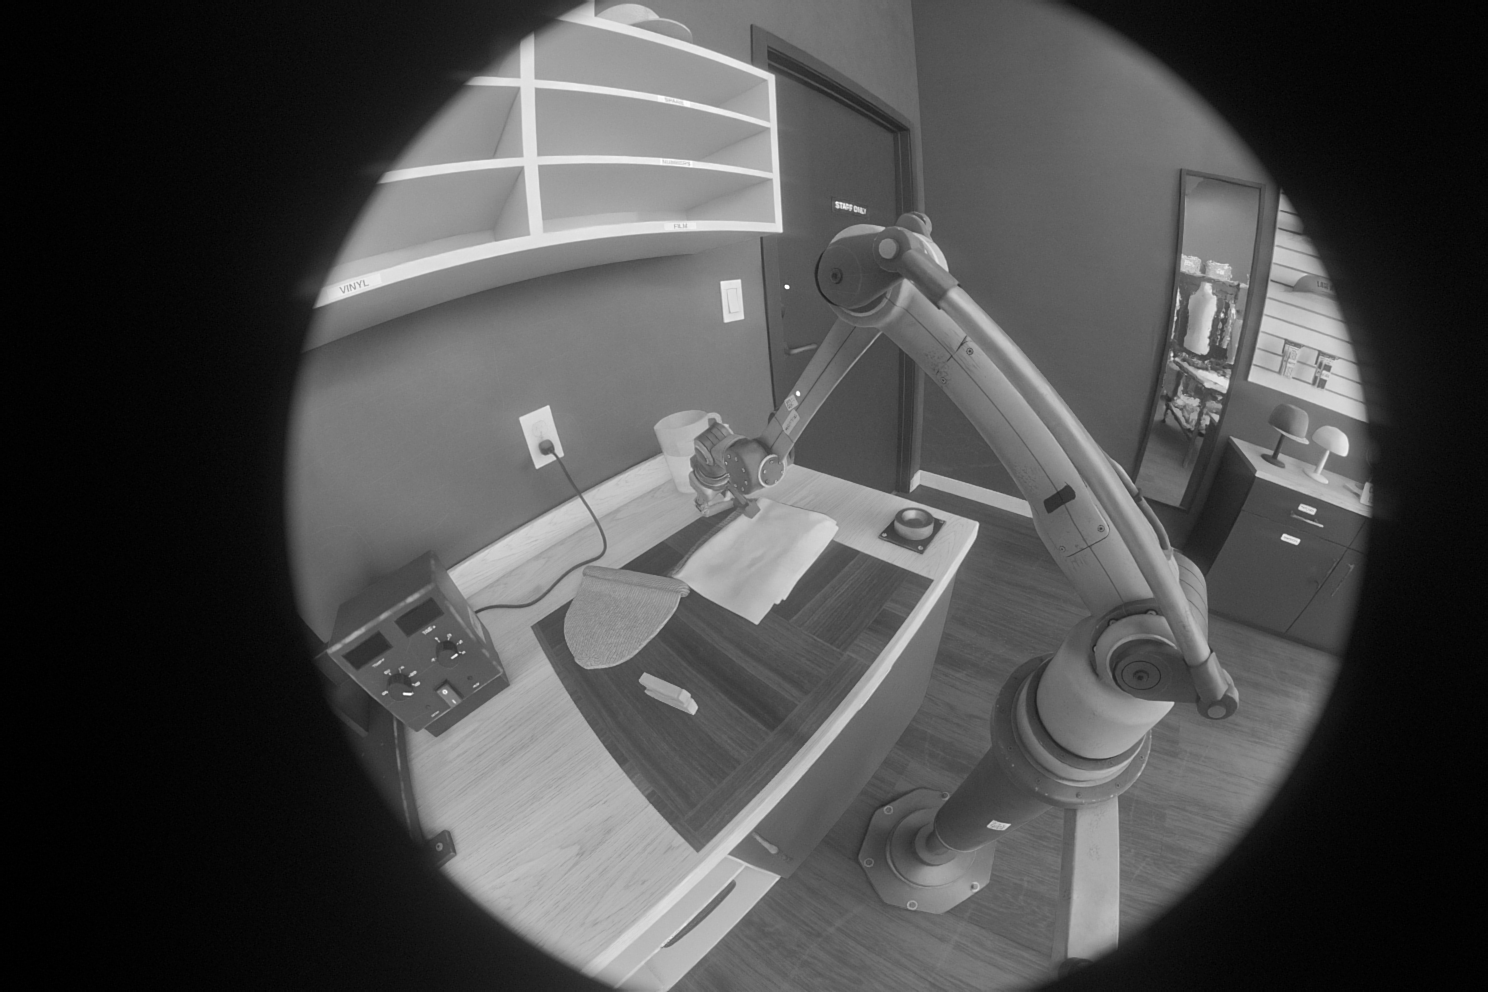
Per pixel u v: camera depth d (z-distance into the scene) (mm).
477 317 467
